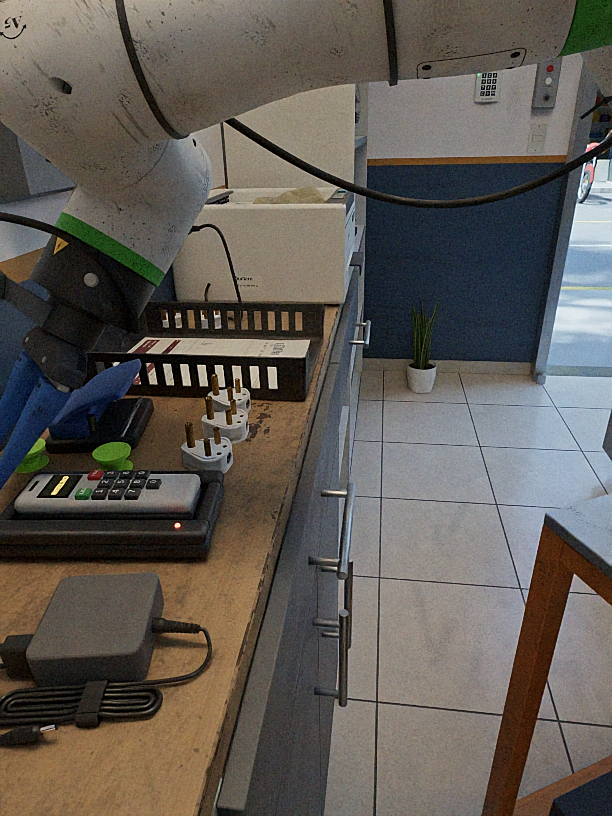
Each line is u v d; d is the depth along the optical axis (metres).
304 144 1.446
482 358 2.986
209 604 0.431
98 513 0.487
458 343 2.966
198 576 0.458
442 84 2.449
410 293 2.880
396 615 1.537
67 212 0.483
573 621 1.504
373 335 3.008
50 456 0.636
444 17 0.315
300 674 0.578
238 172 1.498
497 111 2.468
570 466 2.184
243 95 0.365
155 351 0.920
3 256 0.643
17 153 0.595
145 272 0.501
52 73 0.348
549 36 0.323
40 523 0.475
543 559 0.642
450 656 1.414
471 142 2.535
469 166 2.580
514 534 1.829
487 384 2.893
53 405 0.488
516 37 0.323
